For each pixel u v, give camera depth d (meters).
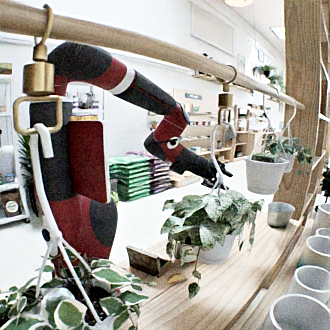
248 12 5.326
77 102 2.422
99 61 0.408
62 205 0.388
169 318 0.485
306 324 0.359
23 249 1.706
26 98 0.165
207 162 0.757
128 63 3.299
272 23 5.871
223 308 0.517
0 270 1.370
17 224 2.155
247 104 6.798
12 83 1.786
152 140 0.717
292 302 0.374
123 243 1.981
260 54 7.050
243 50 6.105
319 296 0.388
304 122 1.033
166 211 2.746
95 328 0.204
